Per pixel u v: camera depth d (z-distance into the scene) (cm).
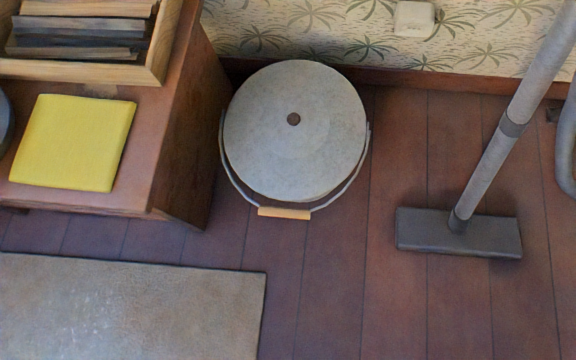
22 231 112.2
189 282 106.4
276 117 95.9
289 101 97.5
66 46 78.6
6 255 108.8
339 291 106.6
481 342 102.2
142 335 101.8
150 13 80.9
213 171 115.5
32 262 108.2
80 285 106.1
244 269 108.6
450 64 116.7
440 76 121.2
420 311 104.8
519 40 103.6
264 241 111.3
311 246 110.8
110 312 103.7
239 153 93.4
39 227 112.6
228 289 105.8
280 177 91.1
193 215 102.9
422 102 127.0
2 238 111.5
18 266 107.8
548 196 116.0
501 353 101.3
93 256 109.8
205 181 109.7
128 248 110.6
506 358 100.9
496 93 127.5
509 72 117.7
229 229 112.5
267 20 105.4
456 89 127.5
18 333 101.9
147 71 74.0
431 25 92.9
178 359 99.8
